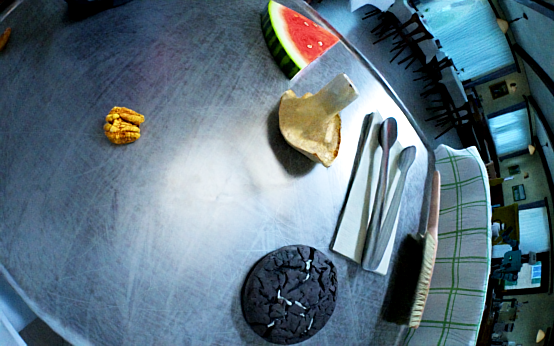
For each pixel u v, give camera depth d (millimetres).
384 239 212
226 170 144
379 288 215
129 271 90
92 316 61
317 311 142
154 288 97
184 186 124
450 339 181
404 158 279
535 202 3086
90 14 73
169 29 129
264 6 202
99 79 90
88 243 76
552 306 1413
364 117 260
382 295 216
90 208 81
